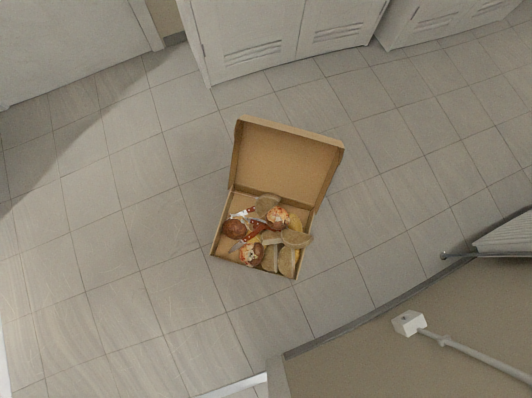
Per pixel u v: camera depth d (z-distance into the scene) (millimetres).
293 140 876
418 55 1364
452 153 1225
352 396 553
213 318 1021
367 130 1229
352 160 1190
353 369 673
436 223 1139
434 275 1075
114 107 1218
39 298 1001
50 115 1203
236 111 1226
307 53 1263
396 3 1136
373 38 1374
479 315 627
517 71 1374
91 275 1035
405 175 1185
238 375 972
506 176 1211
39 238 1059
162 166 1154
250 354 994
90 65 1199
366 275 1079
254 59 1170
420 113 1269
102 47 1139
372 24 1189
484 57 1388
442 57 1371
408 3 1076
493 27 1447
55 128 1184
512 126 1283
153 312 1015
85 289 1020
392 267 1089
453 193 1176
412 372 540
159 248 1075
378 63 1331
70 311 996
